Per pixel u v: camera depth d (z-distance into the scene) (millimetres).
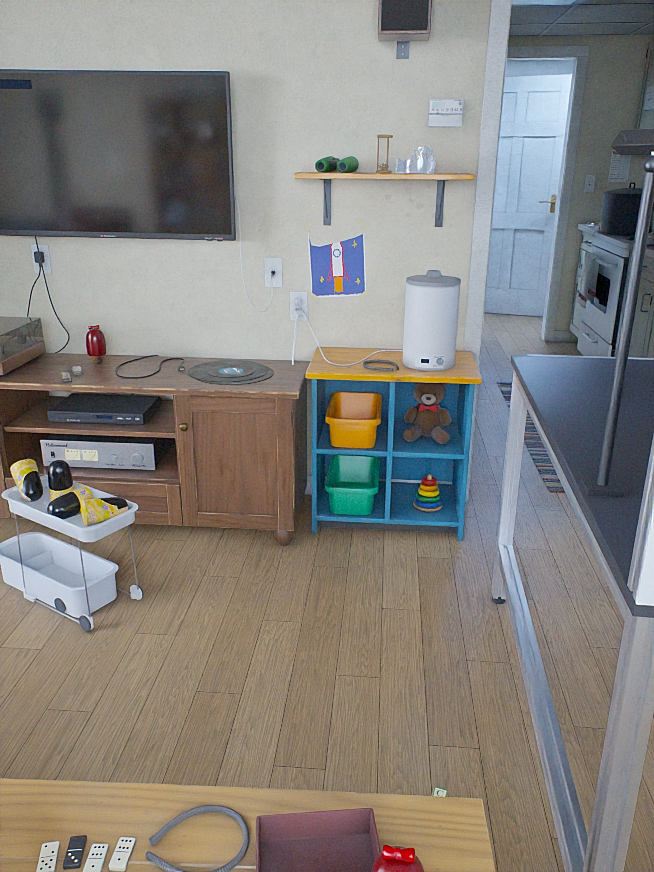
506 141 6439
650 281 4113
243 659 2135
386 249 2802
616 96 5269
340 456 3084
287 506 2664
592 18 4547
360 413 3003
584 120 5339
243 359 2904
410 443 2784
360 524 2884
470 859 1056
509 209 6599
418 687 2029
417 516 2825
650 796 1697
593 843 1160
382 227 2775
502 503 2285
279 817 1062
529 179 6474
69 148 2669
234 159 2734
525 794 1696
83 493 2249
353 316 2903
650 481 929
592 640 2236
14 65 2686
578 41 5170
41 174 2709
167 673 2076
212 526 2719
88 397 2867
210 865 1044
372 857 1052
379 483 3110
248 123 2686
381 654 2161
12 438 2750
